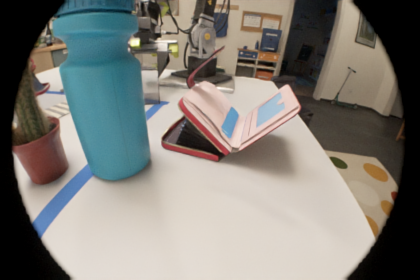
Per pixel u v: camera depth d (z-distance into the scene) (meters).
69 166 0.194
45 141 0.148
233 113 0.278
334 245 0.134
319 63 5.374
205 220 0.153
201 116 0.208
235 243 0.136
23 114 0.128
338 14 2.679
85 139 0.150
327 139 2.027
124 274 0.108
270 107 0.234
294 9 5.708
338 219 0.158
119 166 0.170
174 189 0.181
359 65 2.990
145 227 0.142
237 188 0.189
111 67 0.126
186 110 0.200
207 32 0.488
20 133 0.132
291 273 0.116
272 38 2.822
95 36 0.113
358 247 0.130
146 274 0.110
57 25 0.100
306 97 3.572
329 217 0.160
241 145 0.214
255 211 0.164
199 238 0.138
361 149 1.882
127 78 0.140
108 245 0.124
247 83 0.620
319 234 0.144
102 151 0.156
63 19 0.097
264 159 0.237
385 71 2.900
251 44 3.168
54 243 0.115
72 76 0.119
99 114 0.137
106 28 0.111
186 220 0.151
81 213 0.144
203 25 0.484
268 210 0.166
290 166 0.228
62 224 0.132
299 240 0.140
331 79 3.234
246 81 0.647
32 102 0.134
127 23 0.122
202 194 0.178
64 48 1.287
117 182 0.182
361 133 2.271
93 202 0.156
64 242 0.118
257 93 0.517
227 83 0.543
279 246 0.135
